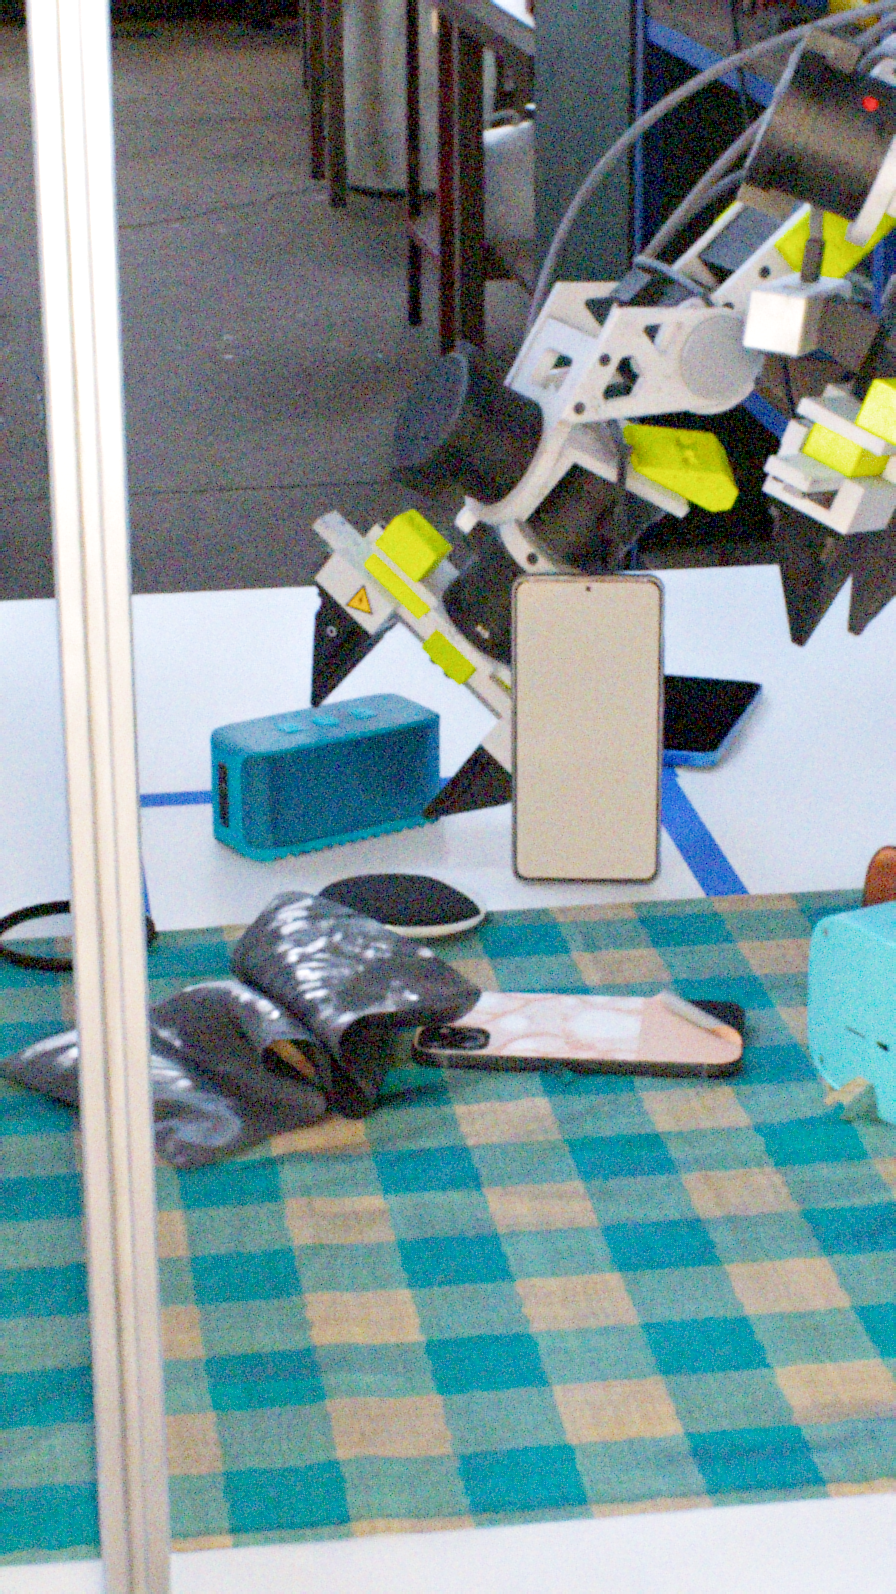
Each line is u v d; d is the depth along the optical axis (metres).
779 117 1.336
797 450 1.351
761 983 1.567
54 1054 1.463
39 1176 1.378
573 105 5.031
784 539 1.370
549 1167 1.383
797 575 1.379
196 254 7.835
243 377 6.568
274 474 5.825
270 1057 1.424
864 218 1.347
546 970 1.584
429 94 8.487
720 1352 1.235
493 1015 1.511
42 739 1.918
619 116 4.695
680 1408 1.197
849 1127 1.411
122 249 7.904
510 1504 1.137
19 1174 1.380
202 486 5.748
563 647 1.650
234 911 1.662
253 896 1.681
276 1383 1.216
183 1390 1.212
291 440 6.064
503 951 1.607
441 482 1.628
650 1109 1.436
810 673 2.027
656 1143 1.402
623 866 1.687
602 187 4.845
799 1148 1.398
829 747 1.895
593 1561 1.105
